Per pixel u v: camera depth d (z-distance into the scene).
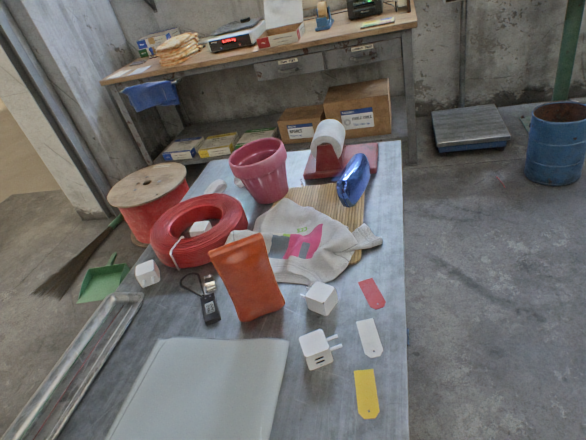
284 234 0.816
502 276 1.662
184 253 0.816
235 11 2.852
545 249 1.728
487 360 1.385
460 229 1.948
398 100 2.906
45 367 1.819
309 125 2.593
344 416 0.520
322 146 0.969
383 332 0.610
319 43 2.157
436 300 1.638
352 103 2.430
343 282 0.713
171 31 2.879
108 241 2.593
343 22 2.357
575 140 1.891
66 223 2.932
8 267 2.608
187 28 2.994
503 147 2.416
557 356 1.342
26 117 2.427
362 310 0.653
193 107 3.397
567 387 1.256
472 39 2.665
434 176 2.367
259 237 0.605
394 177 0.954
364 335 0.612
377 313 0.641
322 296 0.652
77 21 2.684
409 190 2.308
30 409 0.627
